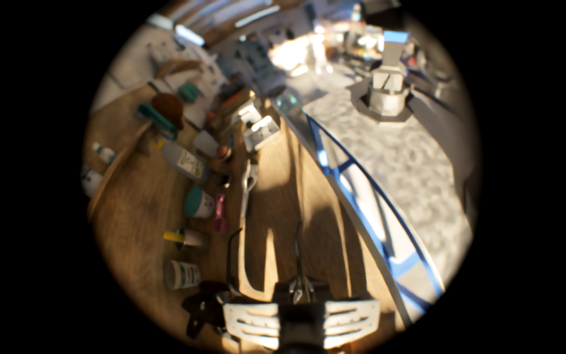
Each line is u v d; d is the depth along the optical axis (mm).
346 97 431
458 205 107
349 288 133
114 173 148
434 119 216
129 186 216
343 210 212
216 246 277
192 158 395
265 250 229
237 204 324
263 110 561
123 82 225
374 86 282
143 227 211
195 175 392
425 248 120
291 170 310
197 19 1101
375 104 305
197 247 249
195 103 899
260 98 679
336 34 2817
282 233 236
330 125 385
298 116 1872
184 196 429
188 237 235
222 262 245
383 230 510
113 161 151
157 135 387
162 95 392
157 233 245
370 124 321
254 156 399
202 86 1194
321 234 206
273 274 194
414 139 232
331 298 80
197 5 704
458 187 120
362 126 330
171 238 206
